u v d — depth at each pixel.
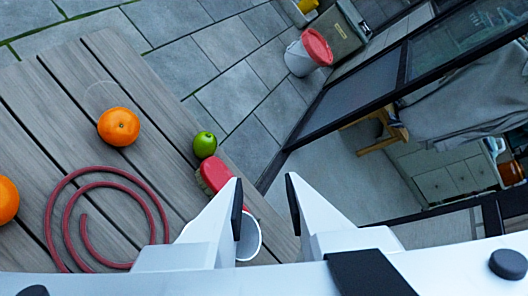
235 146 1.576
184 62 1.564
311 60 2.129
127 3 1.456
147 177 0.514
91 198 0.440
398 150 2.802
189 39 1.659
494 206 0.475
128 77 0.565
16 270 0.339
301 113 2.148
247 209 0.586
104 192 0.456
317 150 2.097
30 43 1.051
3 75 0.411
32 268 0.352
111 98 0.525
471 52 1.057
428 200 2.947
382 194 2.525
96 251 0.411
